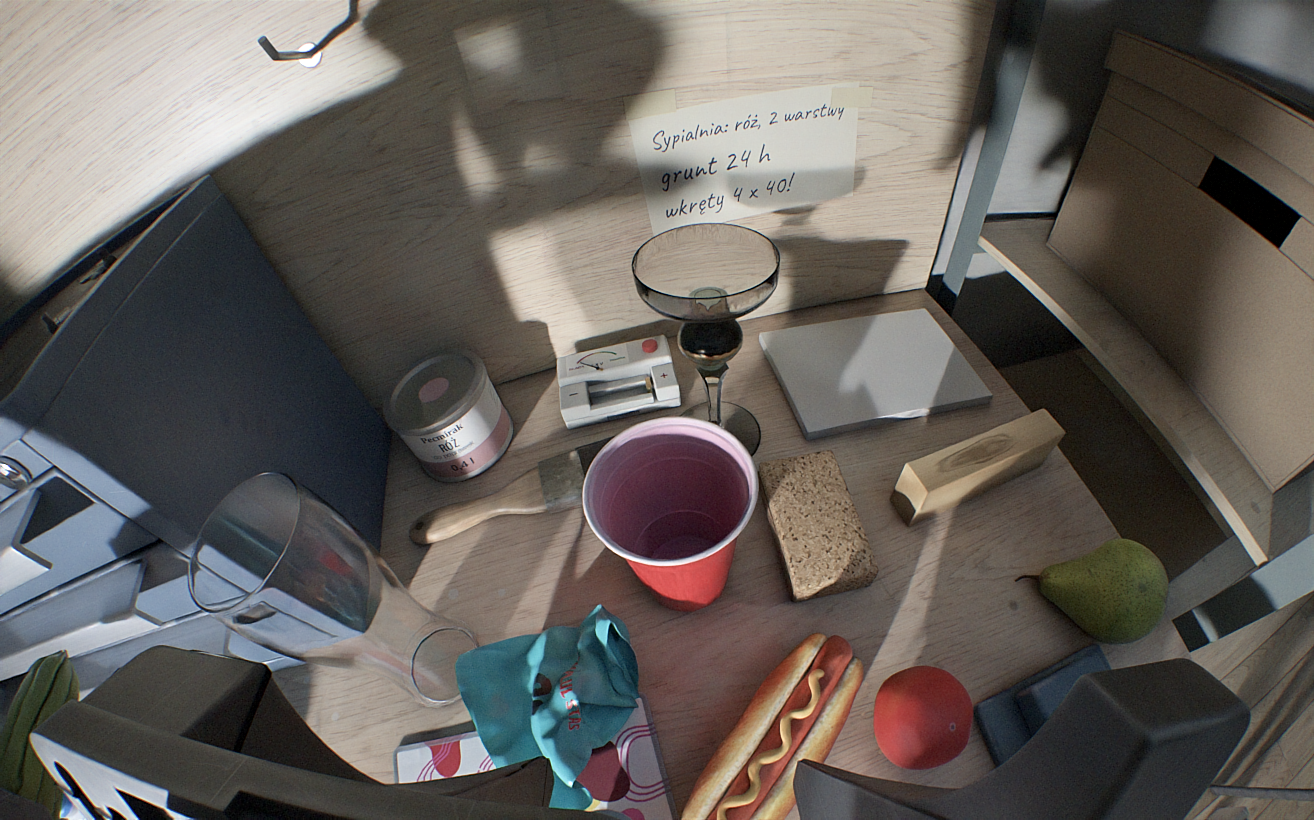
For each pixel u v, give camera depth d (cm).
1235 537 69.9
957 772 28.1
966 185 46.7
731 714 31.6
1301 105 22.4
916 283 53.1
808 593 33.9
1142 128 28.9
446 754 30.7
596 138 32.5
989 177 41.6
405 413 38.7
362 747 31.2
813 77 31.8
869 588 35.5
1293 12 24.6
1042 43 32.8
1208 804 83.9
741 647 34.0
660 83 30.2
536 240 38.2
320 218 29.9
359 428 40.9
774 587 36.1
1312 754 81.6
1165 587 25.8
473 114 28.3
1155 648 30.2
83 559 17.5
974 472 34.2
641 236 40.8
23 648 16.5
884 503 39.1
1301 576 21.7
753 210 41.2
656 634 34.9
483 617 36.4
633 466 31.1
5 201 15.3
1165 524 46.7
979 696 30.5
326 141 25.7
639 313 47.7
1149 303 35.6
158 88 17.2
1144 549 27.4
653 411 46.1
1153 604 25.6
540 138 31.3
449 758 30.6
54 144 15.3
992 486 38.3
